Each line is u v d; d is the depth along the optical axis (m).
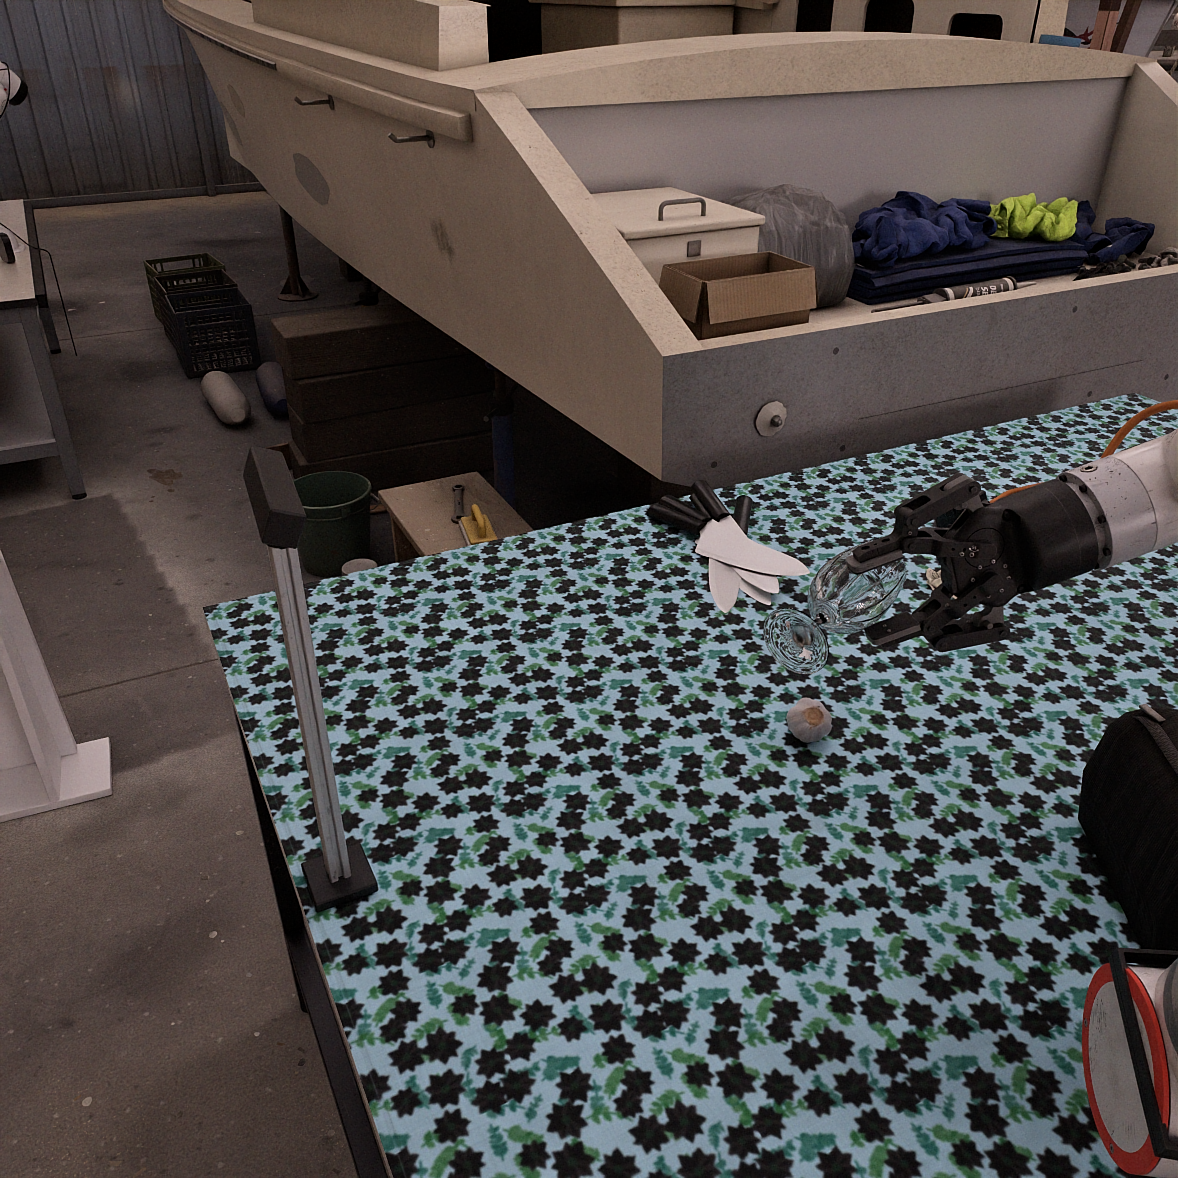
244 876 2.098
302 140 3.238
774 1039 0.839
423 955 0.911
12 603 2.081
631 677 1.273
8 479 3.764
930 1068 0.816
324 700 1.233
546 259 2.042
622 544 1.573
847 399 2.008
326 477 3.218
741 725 1.191
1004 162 2.808
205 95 8.425
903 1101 0.792
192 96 8.253
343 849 0.956
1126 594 1.444
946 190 2.763
